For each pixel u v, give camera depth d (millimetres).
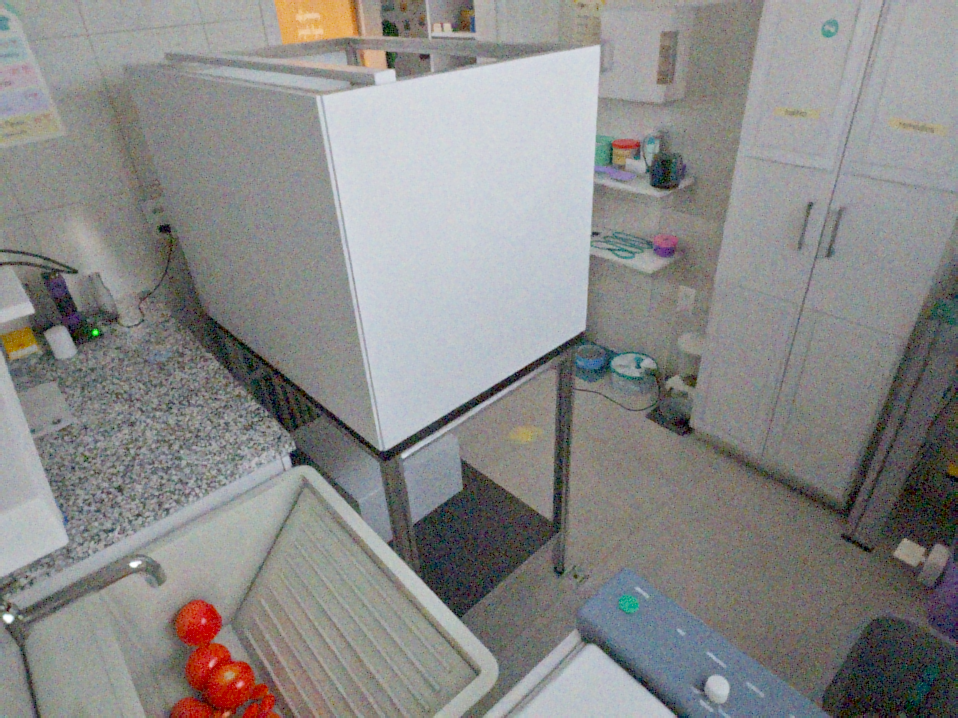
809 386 1962
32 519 335
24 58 1467
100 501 1087
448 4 2760
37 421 1275
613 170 2390
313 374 1233
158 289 1885
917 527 2035
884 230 1620
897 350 1710
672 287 2642
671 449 2430
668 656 711
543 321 1339
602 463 2384
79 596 679
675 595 1869
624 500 2213
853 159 1608
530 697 724
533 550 1763
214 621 1102
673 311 2689
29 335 1594
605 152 2507
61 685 849
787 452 2122
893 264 1635
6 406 410
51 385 1392
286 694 1069
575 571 1964
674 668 699
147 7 1593
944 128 1437
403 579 971
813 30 1564
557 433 1651
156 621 1101
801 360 1944
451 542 1804
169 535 1076
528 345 1333
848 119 1583
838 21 1514
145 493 1099
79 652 891
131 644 1044
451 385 1200
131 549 1064
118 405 1340
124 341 1588
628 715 672
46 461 1190
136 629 1079
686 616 754
